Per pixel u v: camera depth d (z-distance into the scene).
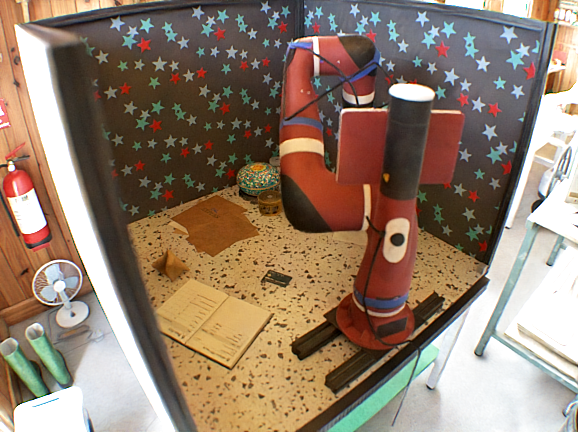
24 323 1.888
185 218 1.488
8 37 1.348
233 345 0.969
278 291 1.156
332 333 0.979
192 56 1.332
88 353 1.760
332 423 0.819
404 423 1.478
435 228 1.372
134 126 1.310
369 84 1.000
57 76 0.242
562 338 1.508
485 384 1.609
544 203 1.382
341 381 0.844
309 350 0.950
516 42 0.908
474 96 1.074
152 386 0.438
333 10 1.386
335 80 1.519
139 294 0.371
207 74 1.403
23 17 1.353
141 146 1.360
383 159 0.751
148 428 1.447
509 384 1.593
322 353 0.960
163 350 0.425
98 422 1.445
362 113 0.715
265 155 1.759
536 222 1.266
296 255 1.302
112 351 1.783
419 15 1.115
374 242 0.842
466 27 1.008
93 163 0.294
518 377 1.619
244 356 0.952
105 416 1.474
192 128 1.464
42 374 1.620
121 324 0.423
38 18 1.397
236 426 0.785
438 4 1.020
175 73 1.321
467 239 1.272
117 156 1.316
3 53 1.363
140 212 1.472
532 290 2.123
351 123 0.724
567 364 1.427
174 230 1.425
